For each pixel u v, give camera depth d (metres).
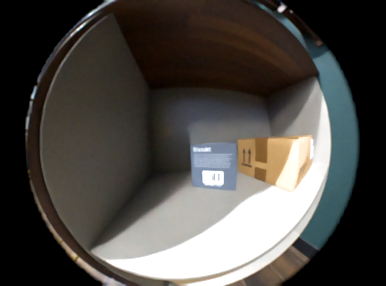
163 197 0.184
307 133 0.202
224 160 0.200
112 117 0.132
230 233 0.078
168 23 0.080
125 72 0.145
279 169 0.150
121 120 0.164
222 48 0.161
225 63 0.224
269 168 0.180
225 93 0.405
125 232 0.070
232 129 0.410
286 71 0.165
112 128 0.134
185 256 0.050
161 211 0.135
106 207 0.083
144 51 0.149
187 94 0.384
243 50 0.153
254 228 0.073
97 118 0.092
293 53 0.073
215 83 0.354
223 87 0.385
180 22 0.081
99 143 0.099
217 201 0.159
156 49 0.154
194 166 0.234
